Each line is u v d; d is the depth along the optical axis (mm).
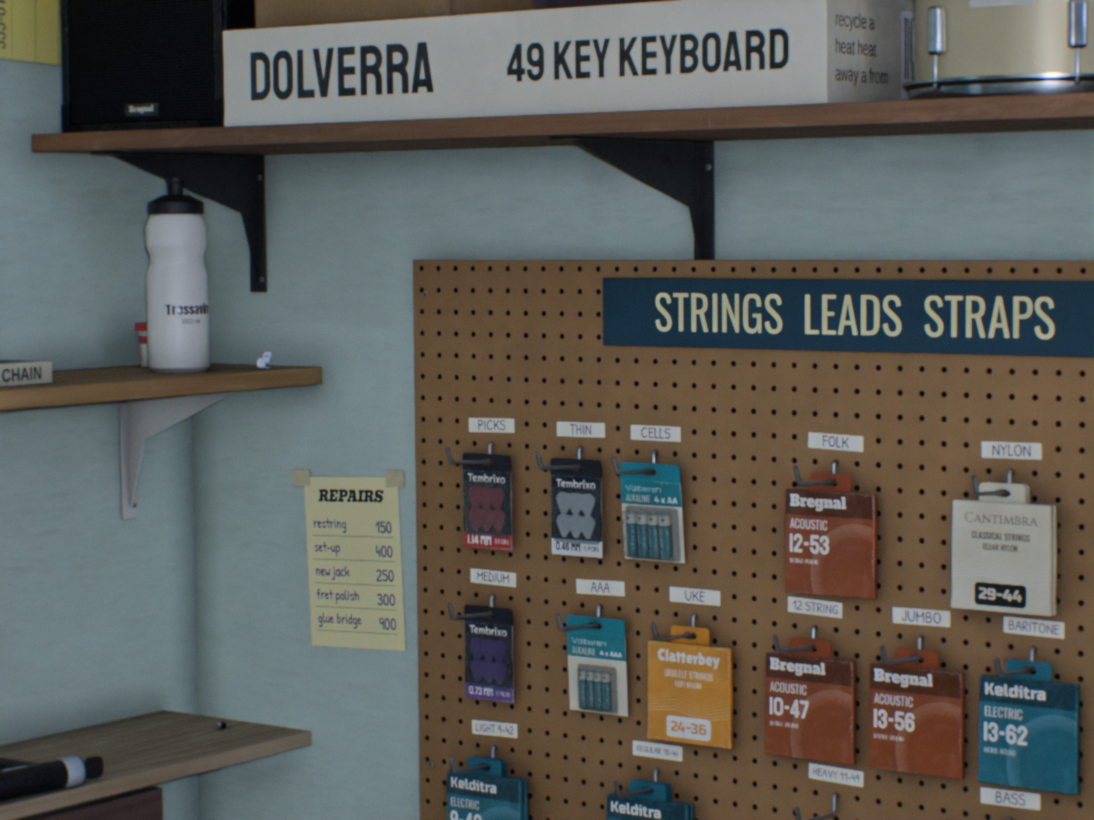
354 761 3209
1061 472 2602
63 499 3162
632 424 2905
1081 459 2588
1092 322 2569
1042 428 2611
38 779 2813
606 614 2943
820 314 2750
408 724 3154
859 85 2479
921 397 2689
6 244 3075
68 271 3156
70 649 3181
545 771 3008
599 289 2920
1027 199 2629
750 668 2834
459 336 3042
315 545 3223
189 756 3019
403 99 2724
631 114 2545
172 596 3320
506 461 2999
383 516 3155
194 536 3346
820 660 2764
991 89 2330
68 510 3170
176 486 3318
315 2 2834
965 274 2651
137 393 2922
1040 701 2616
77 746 3084
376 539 3164
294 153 3178
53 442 3146
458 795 3056
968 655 2676
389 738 3174
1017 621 2641
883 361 2713
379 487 3156
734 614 2841
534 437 2987
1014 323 2618
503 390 3009
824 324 2748
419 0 2738
